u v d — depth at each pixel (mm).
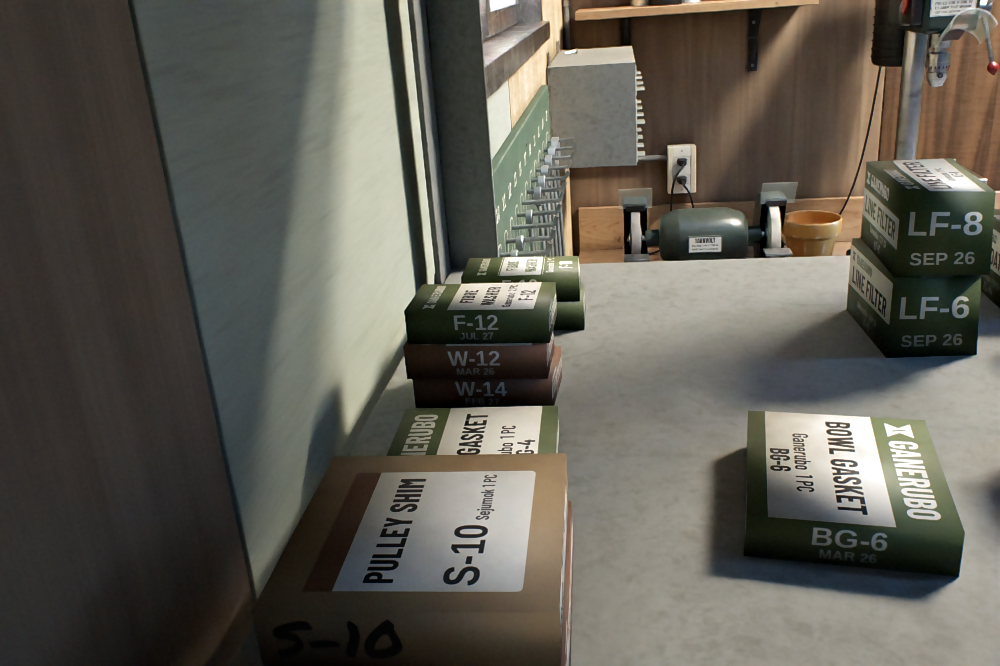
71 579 228
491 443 361
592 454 381
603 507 342
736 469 361
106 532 244
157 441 271
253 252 345
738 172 2383
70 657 227
